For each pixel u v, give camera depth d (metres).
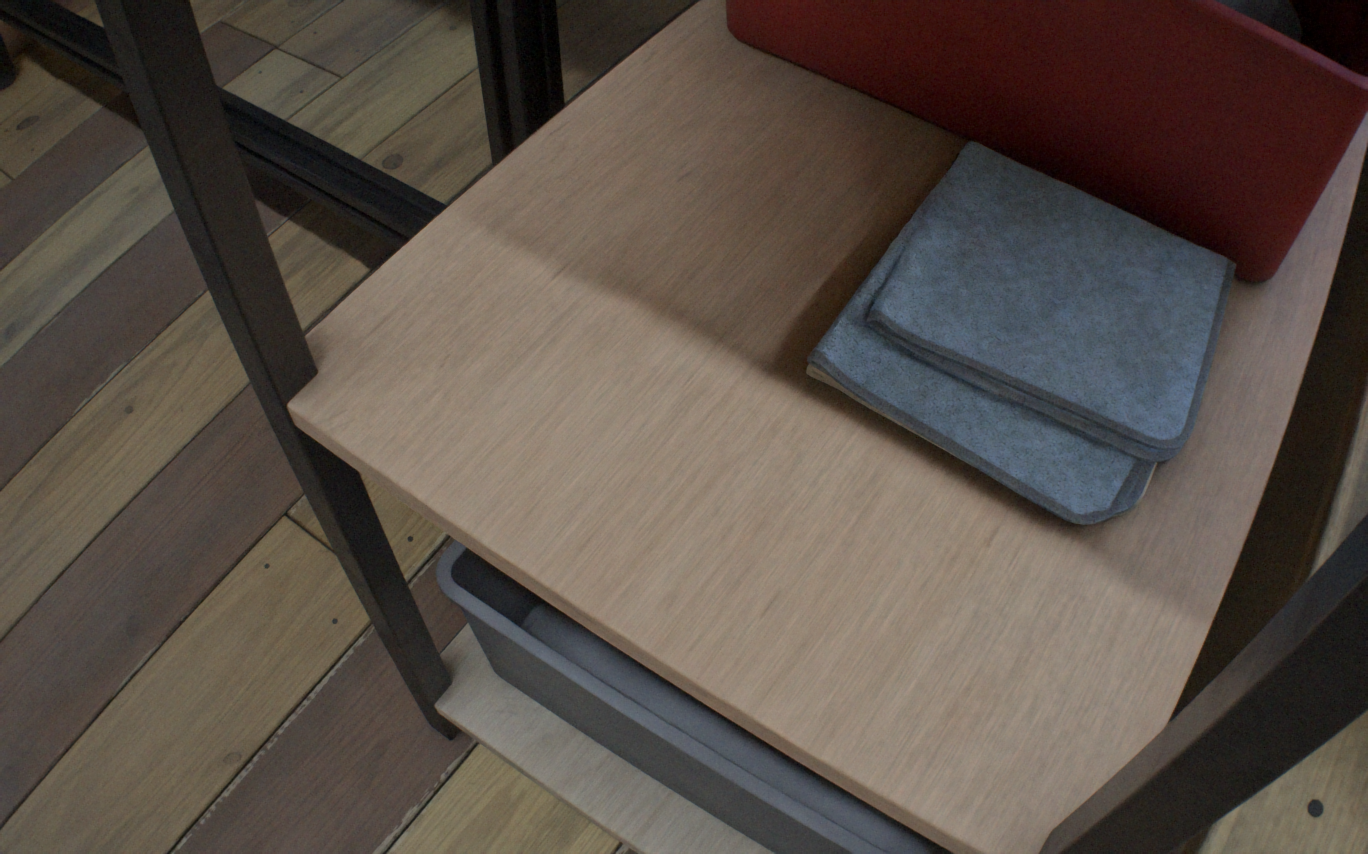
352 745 0.851
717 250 0.547
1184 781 0.258
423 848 0.803
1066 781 0.392
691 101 0.614
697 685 0.419
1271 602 0.569
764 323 0.520
